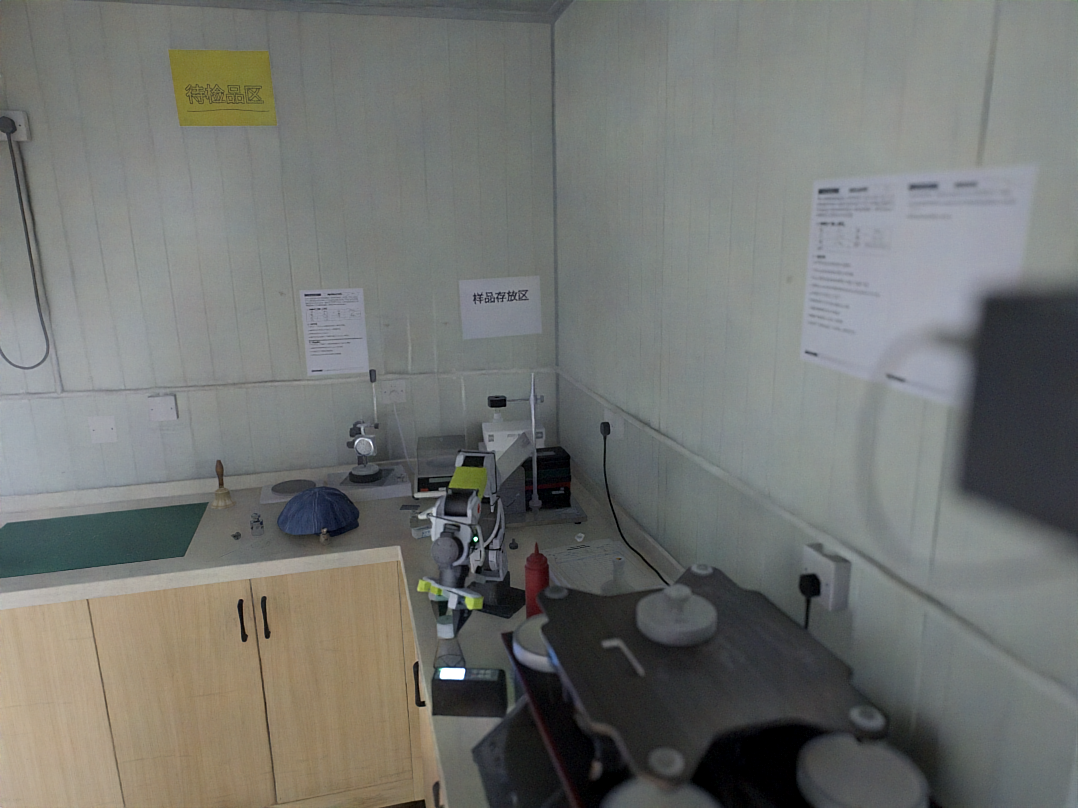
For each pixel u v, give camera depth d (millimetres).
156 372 2535
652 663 1064
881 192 1092
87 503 2560
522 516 2292
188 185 2430
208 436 2625
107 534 2287
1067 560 320
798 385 1337
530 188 2707
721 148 1537
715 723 934
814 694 988
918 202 1024
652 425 2015
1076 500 274
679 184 1739
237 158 2448
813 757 988
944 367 1002
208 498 2588
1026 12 848
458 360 2786
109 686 2081
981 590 974
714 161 1570
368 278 2638
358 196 2567
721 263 1575
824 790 931
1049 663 884
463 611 1498
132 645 2071
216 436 2632
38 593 1953
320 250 2577
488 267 2735
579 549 2009
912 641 1106
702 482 1745
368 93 2501
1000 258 904
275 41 2398
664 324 1884
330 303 2623
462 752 1309
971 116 931
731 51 1470
